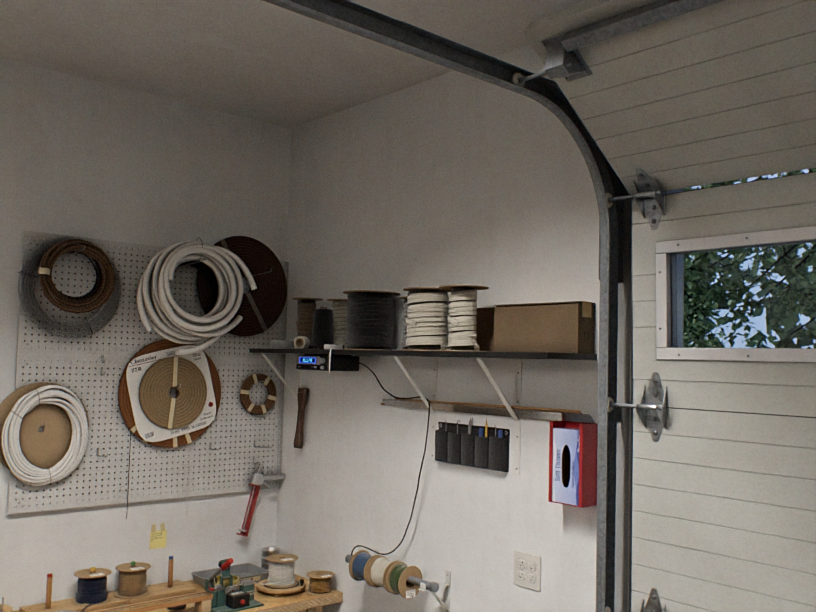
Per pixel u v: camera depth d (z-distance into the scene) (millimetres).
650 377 2329
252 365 3827
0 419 3054
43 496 3181
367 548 3281
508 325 2734
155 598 3288
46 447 3165
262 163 3896
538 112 2813
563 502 2540
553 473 2576
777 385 2056
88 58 3123
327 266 3705
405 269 3293
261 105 3652
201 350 3607
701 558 2181
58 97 3268
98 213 3362
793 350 2020
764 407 2077
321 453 3649
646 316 2345
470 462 2910
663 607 2256
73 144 3302
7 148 3134
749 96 1920
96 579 3157
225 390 3700
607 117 2185
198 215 3664
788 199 2049
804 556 1981
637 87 2055
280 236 3952
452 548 2994
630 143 2222
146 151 3509
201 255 3426
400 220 3336
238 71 3223
